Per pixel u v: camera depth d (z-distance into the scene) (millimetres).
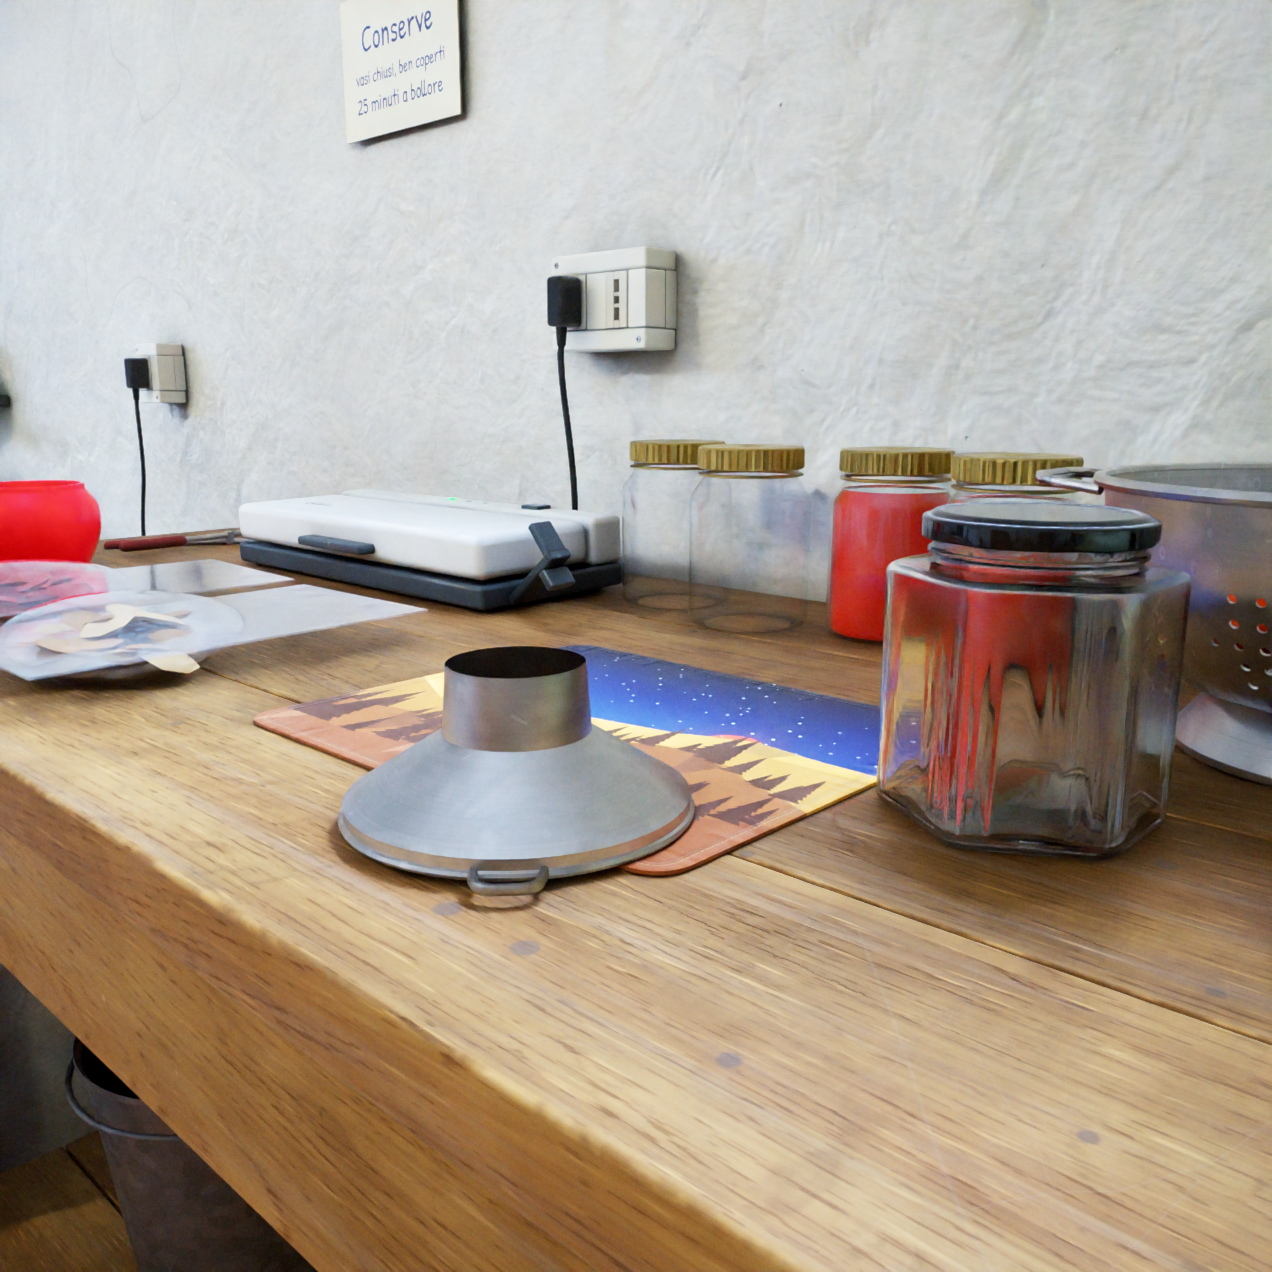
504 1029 297
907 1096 269
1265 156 652
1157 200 695
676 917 360
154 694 627
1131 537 390
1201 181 677
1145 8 683
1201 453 700
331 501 1093
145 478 1610
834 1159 247
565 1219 264
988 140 761
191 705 605
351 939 346
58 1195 1232
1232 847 415
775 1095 269
